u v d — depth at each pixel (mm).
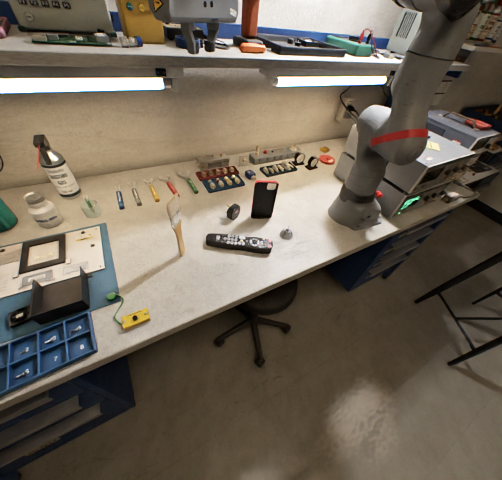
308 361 1346
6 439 599
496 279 1964
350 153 1028
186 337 1356
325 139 1445
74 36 530
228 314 1480
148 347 1297
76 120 792
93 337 521
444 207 1081
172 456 1015
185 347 1319
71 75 503
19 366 478
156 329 562
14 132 738
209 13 421
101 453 996
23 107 709
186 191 937
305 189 1047
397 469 1073
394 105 615
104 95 782
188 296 630
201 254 731
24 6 500
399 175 872
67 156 851
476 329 1617
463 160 903
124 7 520
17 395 450
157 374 1215
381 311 1626
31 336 512
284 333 1440
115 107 819
